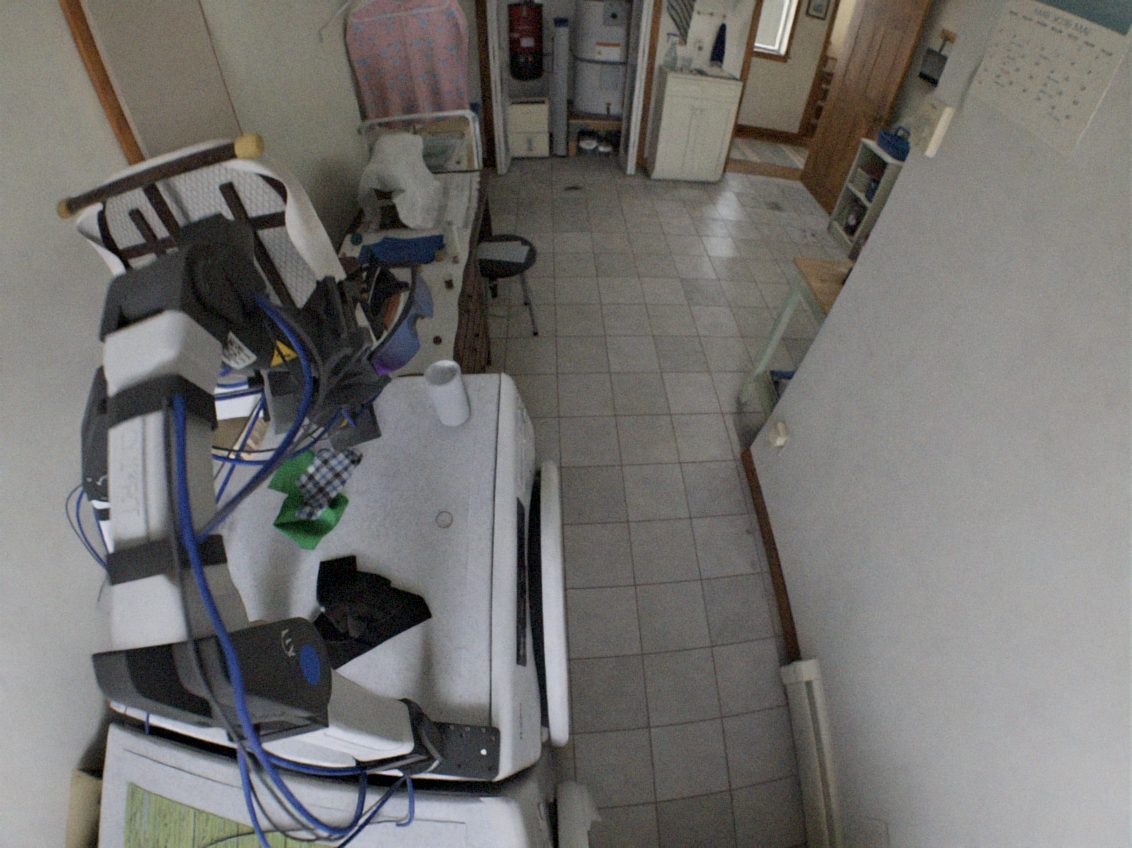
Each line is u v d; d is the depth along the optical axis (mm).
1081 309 451
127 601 150
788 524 1498
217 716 191
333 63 1390
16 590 370
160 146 642
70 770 363
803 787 1094
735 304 2502
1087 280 432
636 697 1345
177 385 188
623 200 3162
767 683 1364
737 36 2622
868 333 1040
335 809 423
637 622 1495
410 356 484
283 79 1090
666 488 1808
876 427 1026
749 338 2340
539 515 844
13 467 397
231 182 508
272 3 908
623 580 1584
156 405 180
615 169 3496
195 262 218
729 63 2805
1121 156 320
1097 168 366
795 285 1498
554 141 3494
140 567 155
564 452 1890
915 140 733
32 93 320
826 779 1029
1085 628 418
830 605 1203
